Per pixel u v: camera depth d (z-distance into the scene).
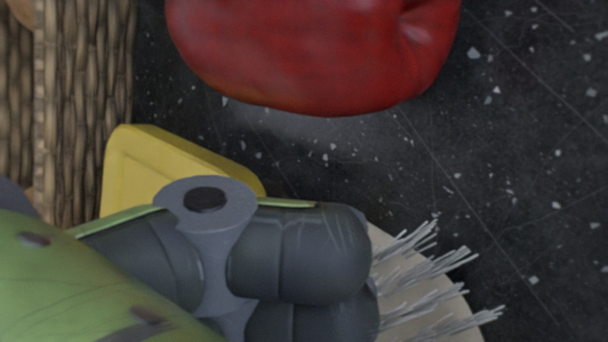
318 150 0.264
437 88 0.219
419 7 0.188
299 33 0.174
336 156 0.257
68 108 0.338
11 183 0.054
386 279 0.193
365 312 0.092
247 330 0.093
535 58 0.193
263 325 0.092
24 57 0.431
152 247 0.074
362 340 0.091
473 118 0.209
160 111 0.357
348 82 0.176
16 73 0.430
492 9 0.202
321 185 0.264
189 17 0.196
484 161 0.207
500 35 0.201
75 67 0.338
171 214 0.079
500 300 0.206
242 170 0.249
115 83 0.362
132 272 0.072
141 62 0.369
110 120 0.361
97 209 0.364
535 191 0.195
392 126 0.234
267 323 0.092
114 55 0.356
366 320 0.091
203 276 0.078
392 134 0.235
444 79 0.217
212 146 0.322
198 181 0.087
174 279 0.075
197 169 0.253
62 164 0.337
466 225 0.214
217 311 0.084
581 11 0.183
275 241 0.079
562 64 0.187
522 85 0.196
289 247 0.079
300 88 0.183
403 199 0.233
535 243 0.196
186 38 0.201
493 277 0.207
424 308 0.188
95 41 0.346
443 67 0.217
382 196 0.240
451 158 0.216
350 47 0.170
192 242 0.077
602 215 0.181
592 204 0.183
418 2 0.186
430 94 0.221
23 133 0.439
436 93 0.219
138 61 0.372
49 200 0.328
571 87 0.186
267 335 0.092
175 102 0.345
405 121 0.230
